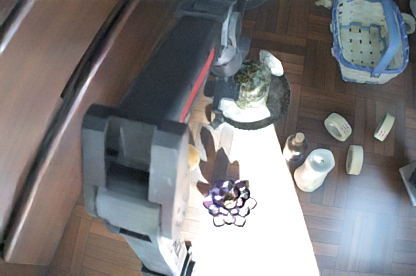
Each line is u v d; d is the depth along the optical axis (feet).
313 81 2.543
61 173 1.940
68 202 2.117
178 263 1.587
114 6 1.974
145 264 1.608
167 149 0.927
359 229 2.192
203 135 2.466
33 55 1.390
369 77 2.325
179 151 0.922
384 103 2.456
